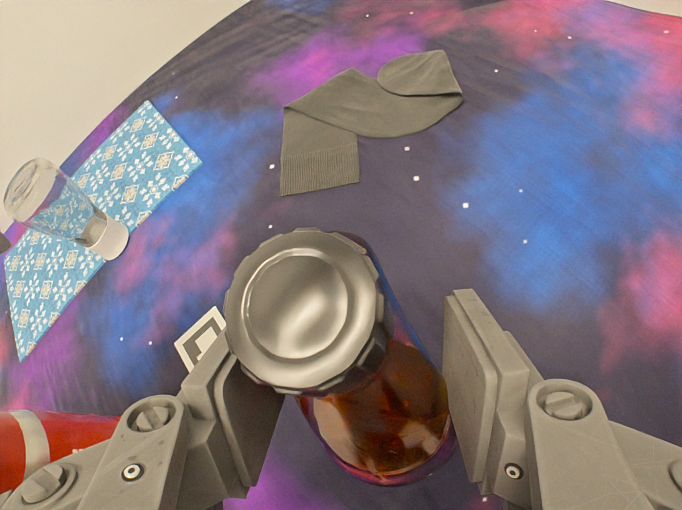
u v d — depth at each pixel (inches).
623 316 8.75
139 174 16.37
